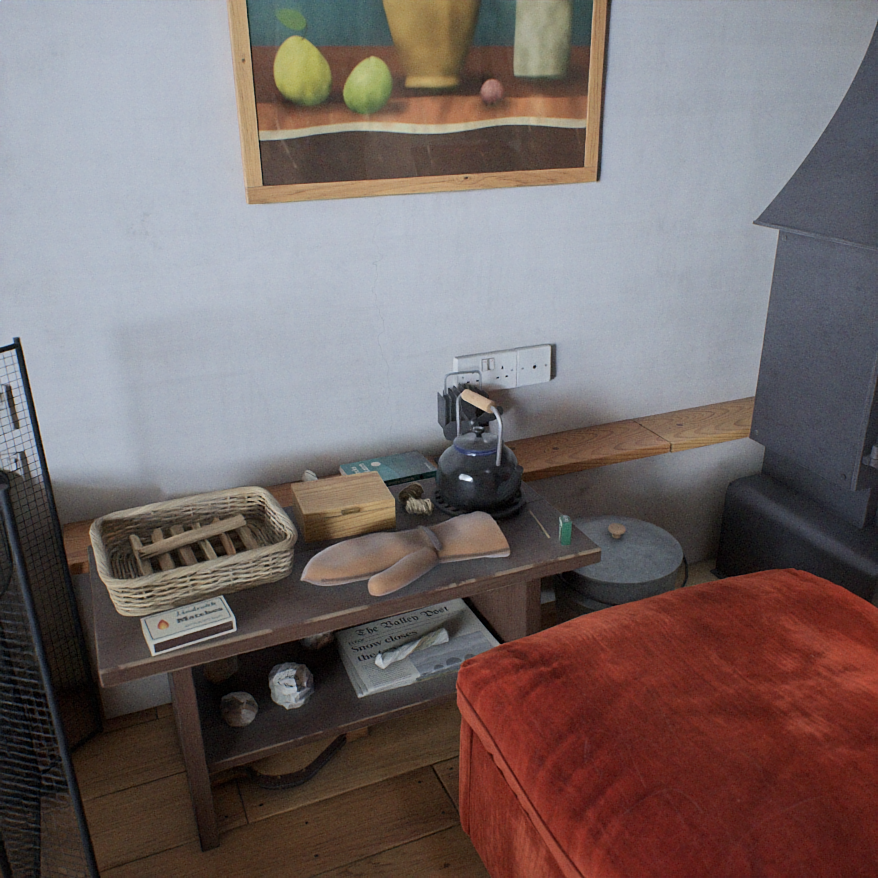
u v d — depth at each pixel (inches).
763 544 78.46
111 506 66.76
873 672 43.69
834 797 35.27
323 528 59.46
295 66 59.72
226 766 55.10
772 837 34.05
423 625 66.19
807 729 39.24
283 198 62.54
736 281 83.30
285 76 59.70
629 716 41.20
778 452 77.41
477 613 68.79
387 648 63.66
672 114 73.82
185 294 63.18
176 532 57.77
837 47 78.04
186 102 58.56
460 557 55.35
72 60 55.06
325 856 55.16
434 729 65.62
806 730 39.17
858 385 68.03
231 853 55.44
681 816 36.09
